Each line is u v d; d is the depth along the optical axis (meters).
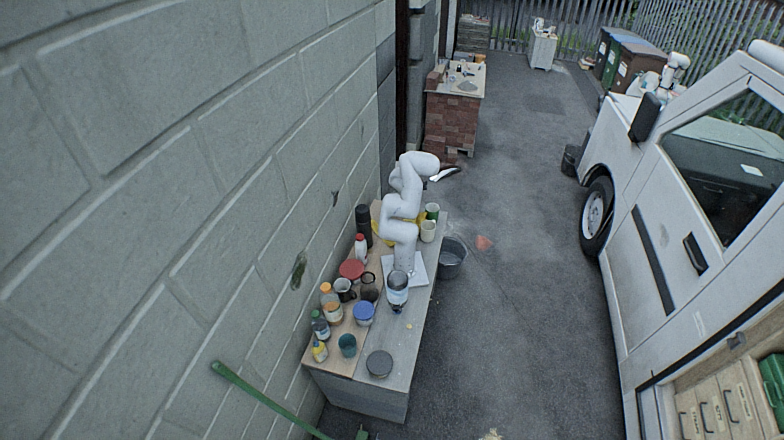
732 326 0.861
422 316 1.406
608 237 2.066
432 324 2.165
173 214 0.578
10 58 0.261
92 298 0.421
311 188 1.181
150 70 0.464
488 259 2.569
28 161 0.308
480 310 2.233
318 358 1.213
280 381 1.151
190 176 0.607
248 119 0.757
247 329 0.891
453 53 6.502
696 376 1.084
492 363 1.942
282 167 0.958
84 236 0.401
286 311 1.127
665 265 1.372
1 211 0.282
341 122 1.344
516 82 5.397
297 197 1.093
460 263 2.302
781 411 0.664
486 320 2.172
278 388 1.141
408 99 3.108
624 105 2.253
